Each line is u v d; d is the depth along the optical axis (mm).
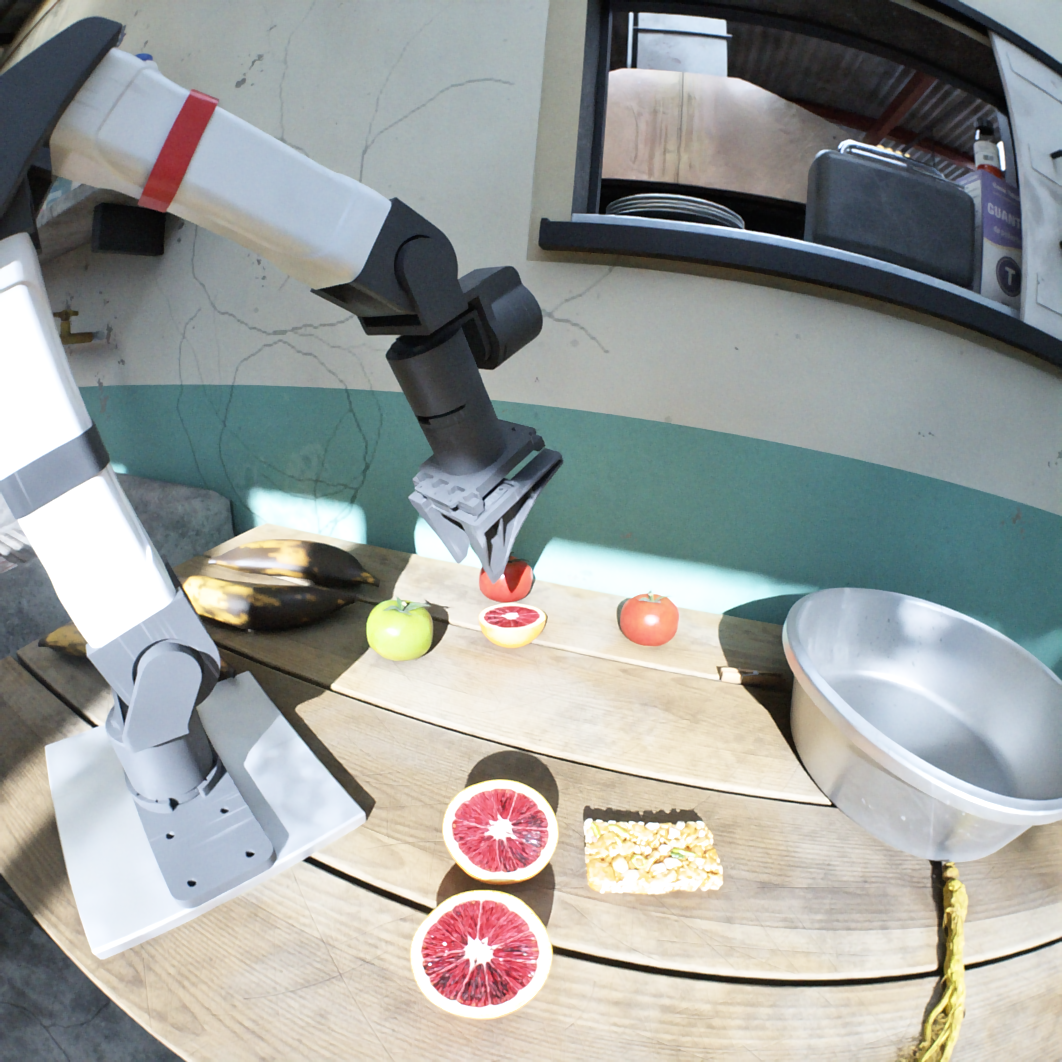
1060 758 234
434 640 505
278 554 581
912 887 225
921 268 428
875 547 530
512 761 356
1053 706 277
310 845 255
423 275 259
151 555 211
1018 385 398
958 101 1281
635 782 341
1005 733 327
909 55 343
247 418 738
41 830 208
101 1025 426
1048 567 444
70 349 837
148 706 212
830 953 196
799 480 536
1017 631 487
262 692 379
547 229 498
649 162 1631
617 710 421
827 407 497
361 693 414
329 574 569
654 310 521
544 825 269
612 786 337
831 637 458
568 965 208
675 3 433
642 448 582
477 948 192
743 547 584
